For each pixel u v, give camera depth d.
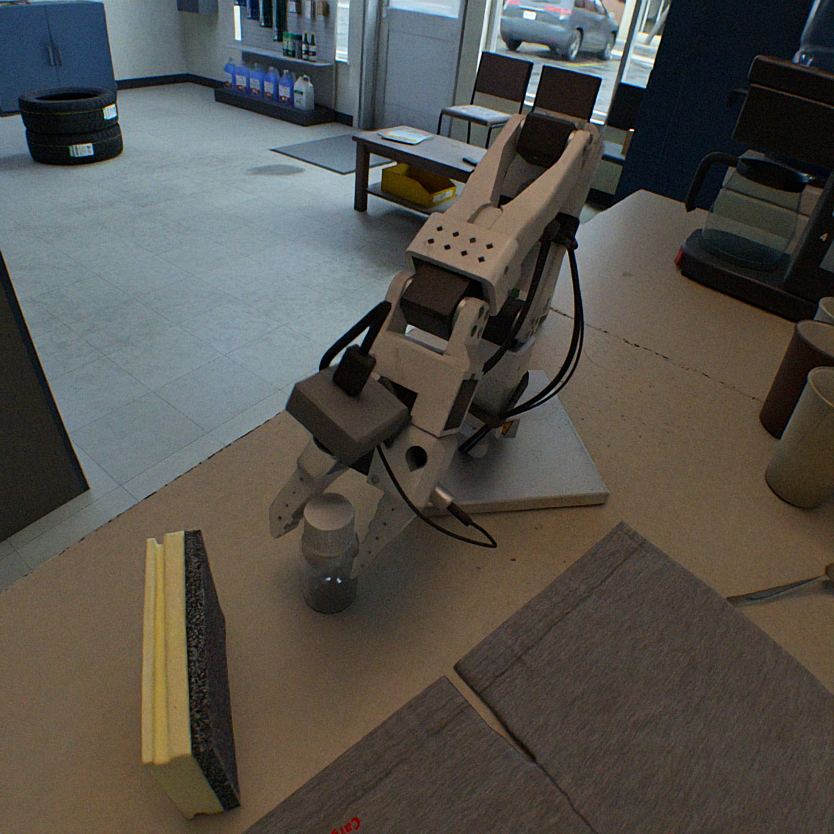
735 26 1.602
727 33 1.624
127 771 0.261
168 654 0.227
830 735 0.308
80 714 0.279
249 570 0.364
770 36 1.560
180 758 0.198
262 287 2.475
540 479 0.442
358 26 4.507
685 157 1.875
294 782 0.270
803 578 0.409
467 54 4.097
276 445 0.459
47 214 2.861
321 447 0.228
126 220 2.892
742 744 0.302
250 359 2.044
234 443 0.454
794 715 0.318
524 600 0.371
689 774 0.287
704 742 0.301
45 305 2.170
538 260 0.325
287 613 0.344
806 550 0.433
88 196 3.108
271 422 0.480
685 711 0.316
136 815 0.247
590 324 0.687
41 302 2.184
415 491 0.282
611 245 0.914
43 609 0.321
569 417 0.535
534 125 0.320
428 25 4.303
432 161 2.857
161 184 3.366
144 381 1.874
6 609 0.317
